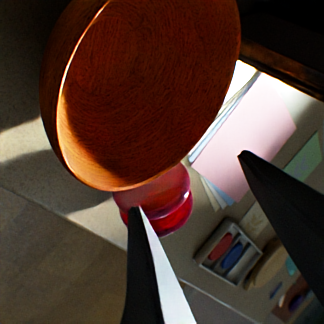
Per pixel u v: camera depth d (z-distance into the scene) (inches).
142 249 3.43
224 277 22.81
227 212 19.27
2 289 67.01
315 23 11.38
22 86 8.62
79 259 76.77
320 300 3.79
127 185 9.27
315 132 21.14
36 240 66.11
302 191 3.20
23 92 8.71
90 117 9.51
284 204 3.20
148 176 9.71
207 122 10.15
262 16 12.08
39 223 64.47
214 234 19.21
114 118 9.98
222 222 19.29
